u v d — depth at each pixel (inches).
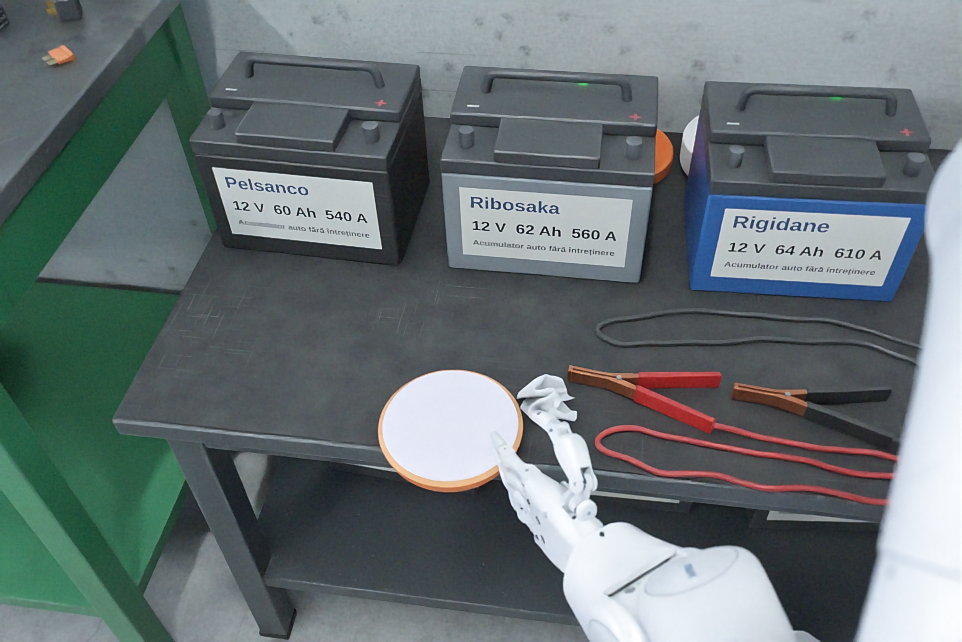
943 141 50.20
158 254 66.69
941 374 10.43
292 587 51.07
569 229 41.07
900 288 42.37
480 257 43.22
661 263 43.97
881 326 40.70
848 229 38.81
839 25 46.18
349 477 55.22
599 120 39.81
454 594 49.68
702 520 52.55
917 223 38.18
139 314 65.54
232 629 56.75
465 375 37.34
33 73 39.83
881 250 39.45
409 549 51.68
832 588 49.40
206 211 58.03
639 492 38.61
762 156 38.82
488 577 50.35
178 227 64.27
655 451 36.22
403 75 42.81
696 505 53.26
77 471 56.02
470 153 39.48
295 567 51.06
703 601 20.50
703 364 39.38
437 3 48.58
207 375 39.62
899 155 38.63
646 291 42.64
